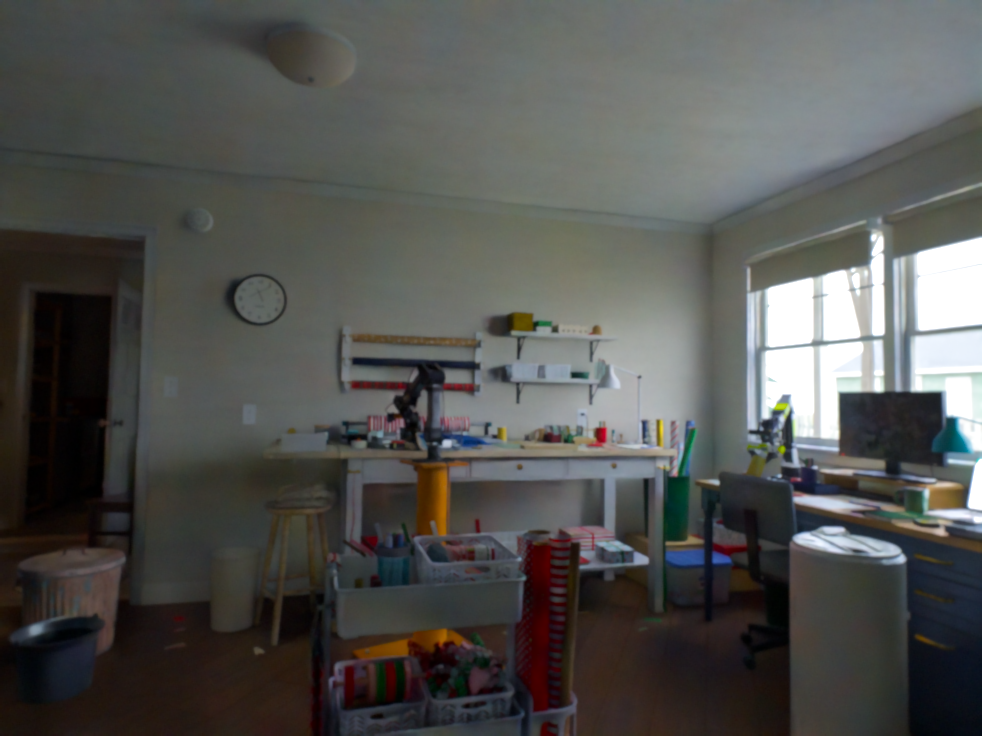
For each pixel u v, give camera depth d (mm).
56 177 3341
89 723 2145
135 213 3437
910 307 3032
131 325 5072
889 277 3059
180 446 3450
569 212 4099
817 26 2063
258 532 3541
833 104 2596
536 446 3214
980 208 2614
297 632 3004
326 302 3696
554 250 4106
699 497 4324
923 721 2087
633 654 2813
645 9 1989
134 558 3355
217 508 3488
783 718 2263
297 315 3648
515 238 4035
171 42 2224
